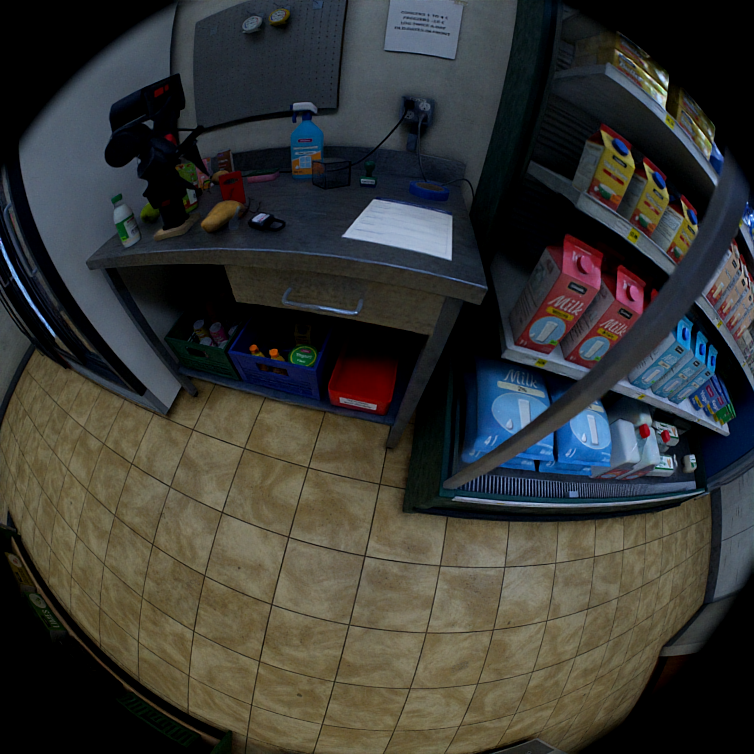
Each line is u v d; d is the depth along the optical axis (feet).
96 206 1.262
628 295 1.031
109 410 3.420
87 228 1.282
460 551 2.922
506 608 2.404
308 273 1.407
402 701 1.573
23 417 2.604
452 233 1.534
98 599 1.467
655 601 1.668
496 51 0.842
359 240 1.351
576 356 1.517
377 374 3.455
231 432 3.586
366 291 1.448
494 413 1.940
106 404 3.471
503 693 1.469
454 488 1.838
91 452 2.900
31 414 2.763
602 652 1.437
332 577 2.660
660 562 2.224
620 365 0.517
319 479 3.364
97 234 1.459
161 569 2.257
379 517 3.148
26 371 3.336
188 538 2.629
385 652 2.089
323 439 3.684
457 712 1.351
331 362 3.391
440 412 2.450
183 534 2.643
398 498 3.305
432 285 1.280
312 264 1.305
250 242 1.305
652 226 0.687
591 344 1.385
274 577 2.565
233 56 1.004
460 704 1.455
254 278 1.491
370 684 1.765
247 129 1.999
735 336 0.642
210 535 2.725
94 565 1.821
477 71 1.149
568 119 1.034
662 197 0.515
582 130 1.035
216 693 1.230
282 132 2.074
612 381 0.574
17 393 2.843
